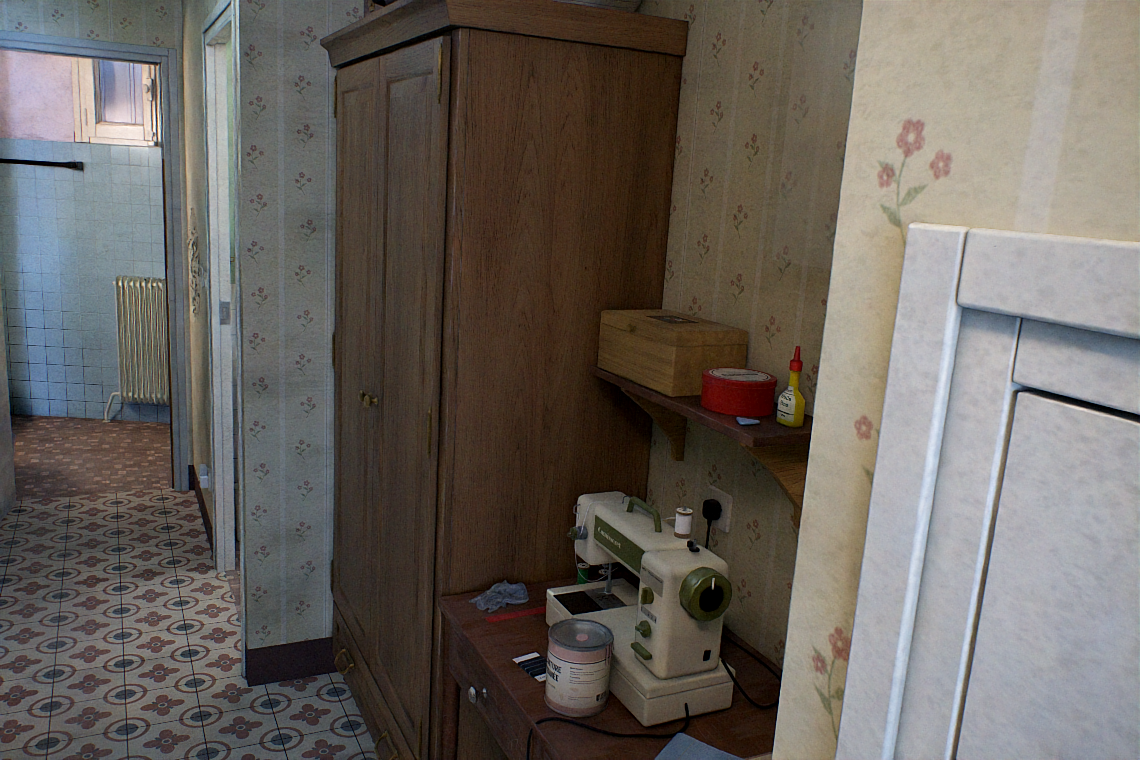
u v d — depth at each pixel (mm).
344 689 3003
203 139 3565
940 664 448
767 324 1784
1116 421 365
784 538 1765
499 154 1872
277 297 2755
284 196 2701
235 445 4160
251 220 2677
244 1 2545
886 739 471
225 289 3570
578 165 1951
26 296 5677
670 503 2124
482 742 2167
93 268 5641
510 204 1906
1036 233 386
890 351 468
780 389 1758
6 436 4211
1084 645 381
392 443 2266
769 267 1772
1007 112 402
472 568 2054
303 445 2886
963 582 434
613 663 1633
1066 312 373
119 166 5512
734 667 1773
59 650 3129
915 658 462
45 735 2673
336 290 2747
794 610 543
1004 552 414
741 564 1890
